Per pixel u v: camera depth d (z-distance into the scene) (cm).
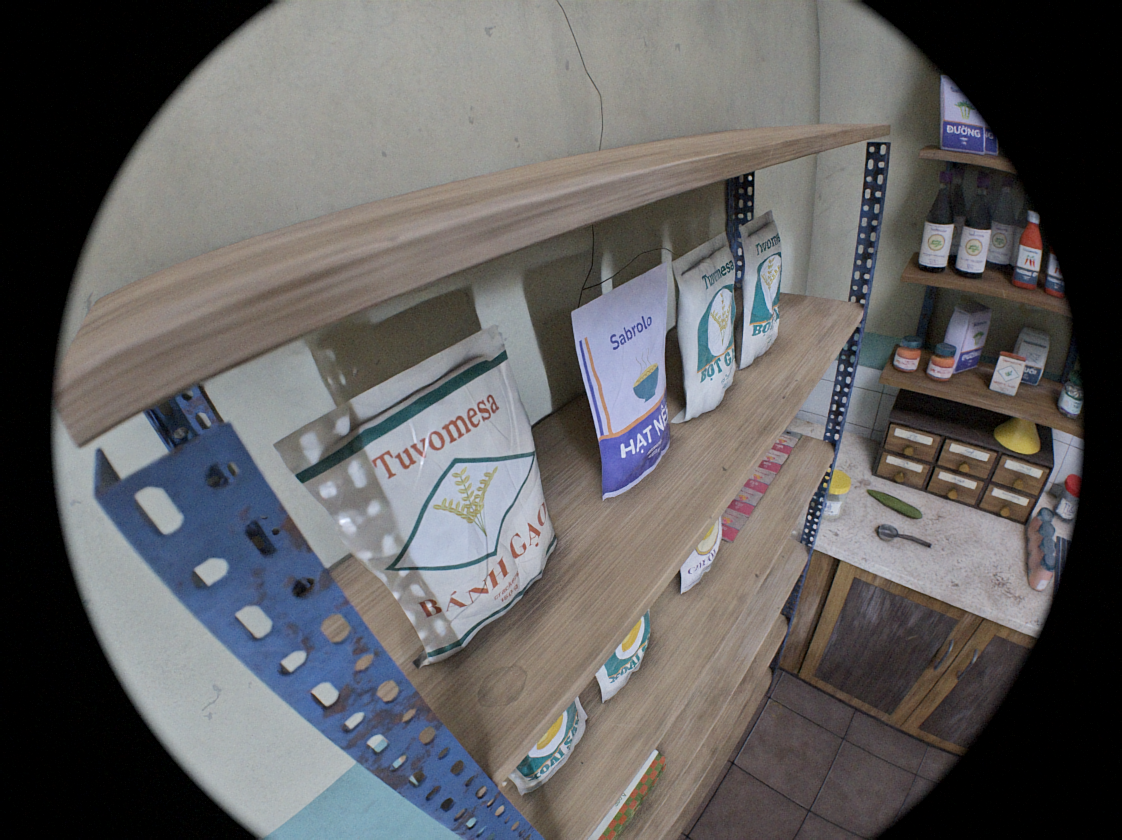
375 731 18.4
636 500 47.6
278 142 31.8
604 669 57.7
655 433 47.8
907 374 116.0
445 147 42.4
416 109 39.0
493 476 31.9
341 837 56.9
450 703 32.3
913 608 110.5
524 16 43.5
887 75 98.3
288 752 47.2
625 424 44.7
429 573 29.6
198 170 28.4
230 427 11.4
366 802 59.1
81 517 27.8
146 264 27.8
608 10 51.4
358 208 33.3
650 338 45.1
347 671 16.5
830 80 108.6
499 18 41.6
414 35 36.4
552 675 33.2
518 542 35.9
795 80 98.0
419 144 40.4
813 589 133.3
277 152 32.0
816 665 148.6
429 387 28.2
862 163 114.9
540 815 50.8
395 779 20.2
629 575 39.8
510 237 16.9
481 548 32.2
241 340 11.2
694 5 63.1
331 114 34.0
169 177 27.0
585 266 62.3
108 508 9.5
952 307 117.0
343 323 40.3
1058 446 108.7
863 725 147.7
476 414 29.6
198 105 26.6
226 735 40.8
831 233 130.5
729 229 89.8
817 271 139.2
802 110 105.4
